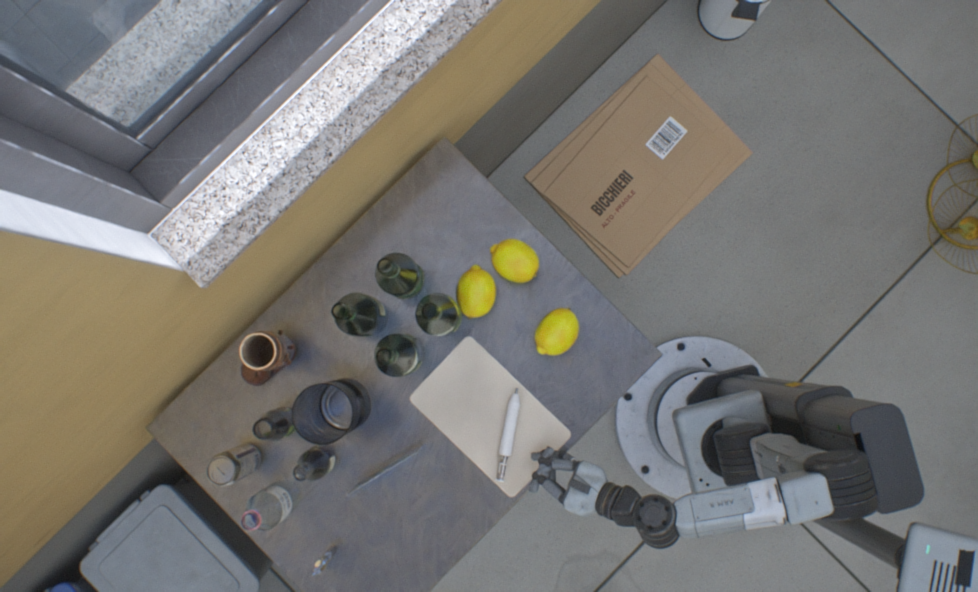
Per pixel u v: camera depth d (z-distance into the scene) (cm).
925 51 241.9
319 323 151.2
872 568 232.2
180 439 149.7
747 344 236.2
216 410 150.1
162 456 191.4
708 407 178.9
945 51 241.9
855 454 126.8
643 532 127.9
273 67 106.4
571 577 231.7
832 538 232.7
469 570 231.8
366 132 112.5
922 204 239.0
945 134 240.3
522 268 145.0
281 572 231.6
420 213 152.6
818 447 154.5
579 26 180.2
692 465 178.2
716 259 237.7
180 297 116.9
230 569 188.7
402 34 111.7
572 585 231.6
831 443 148.2
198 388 150.3
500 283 151.8
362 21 109.8
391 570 148.3
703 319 236.6
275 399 150.3
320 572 143.4
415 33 111.7
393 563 148.4
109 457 155.2
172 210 109.7
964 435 234.7
